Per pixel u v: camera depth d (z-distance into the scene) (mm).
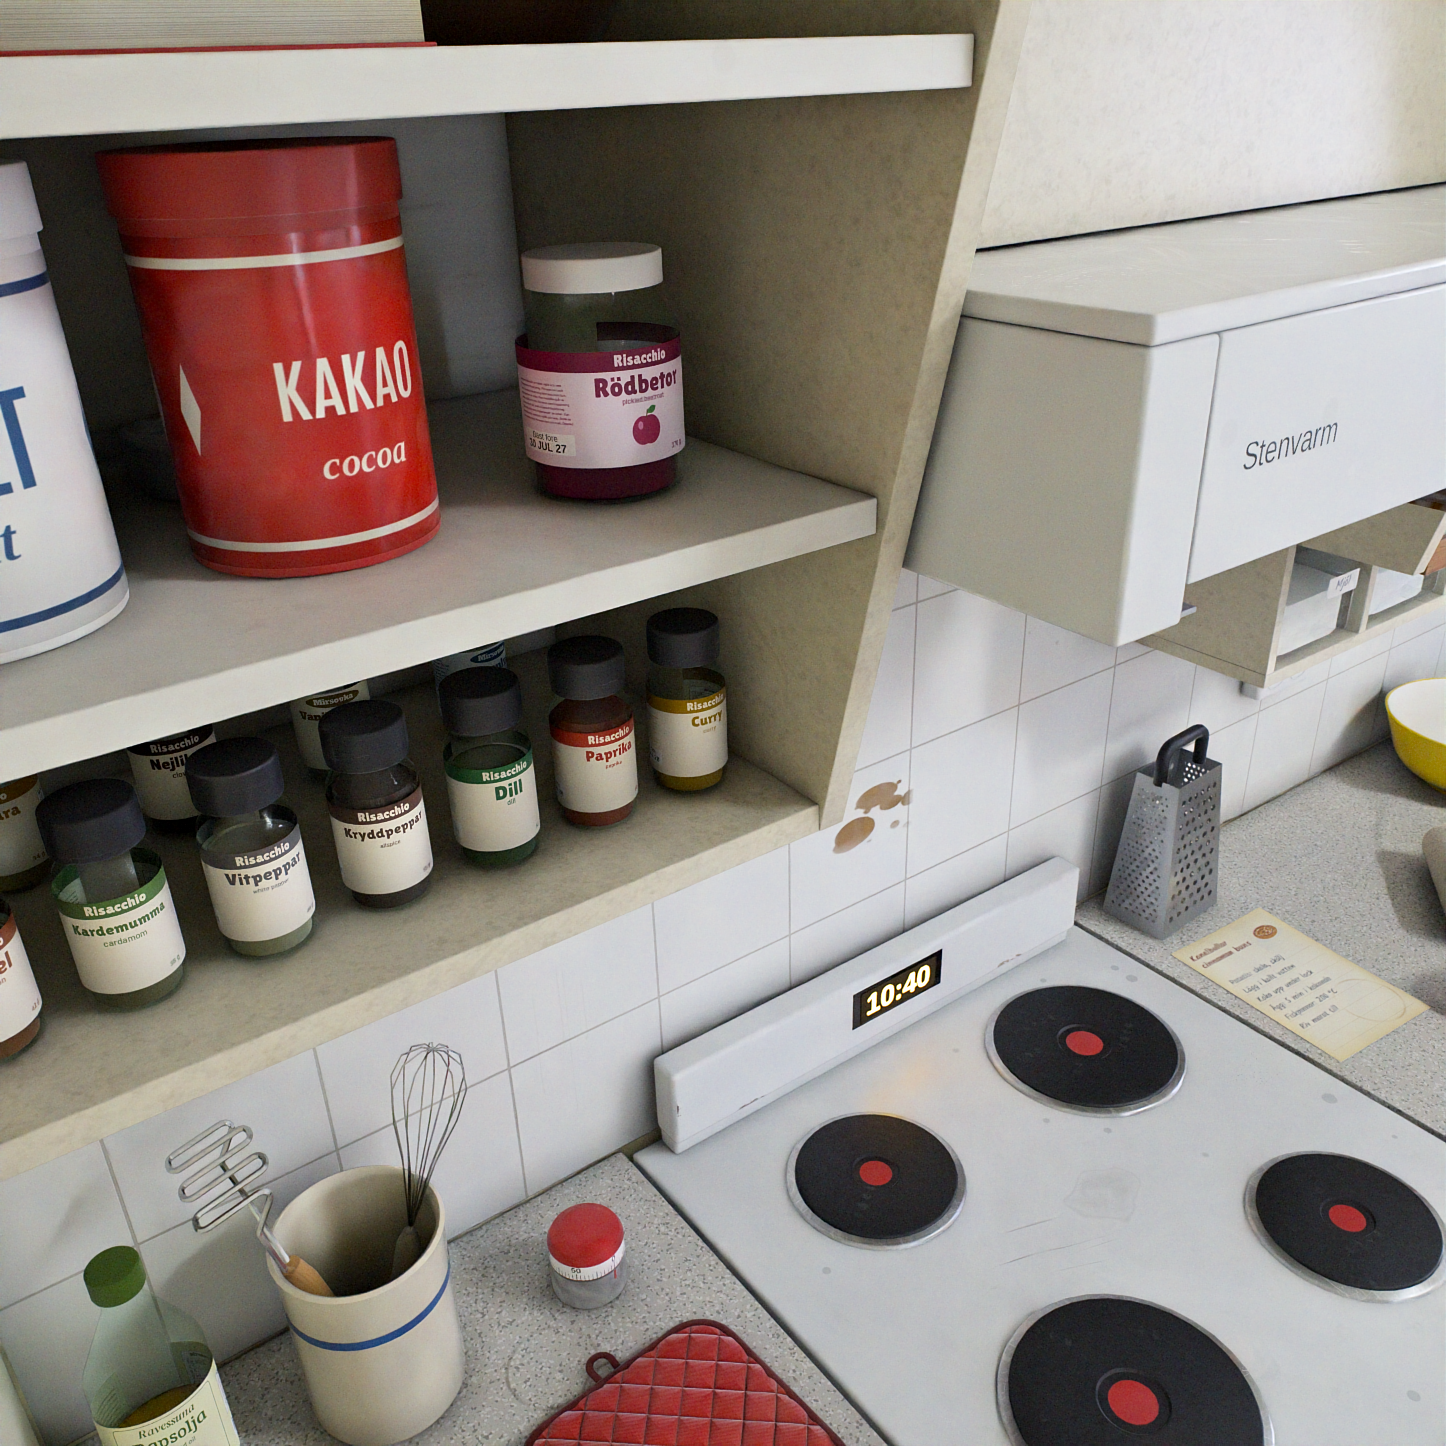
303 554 529
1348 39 775
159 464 632
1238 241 669
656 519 589
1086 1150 1178
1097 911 1505
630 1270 1077
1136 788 1425
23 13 350
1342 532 1091
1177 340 504
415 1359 919
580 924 652
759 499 611
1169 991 1373
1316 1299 1030
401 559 552
